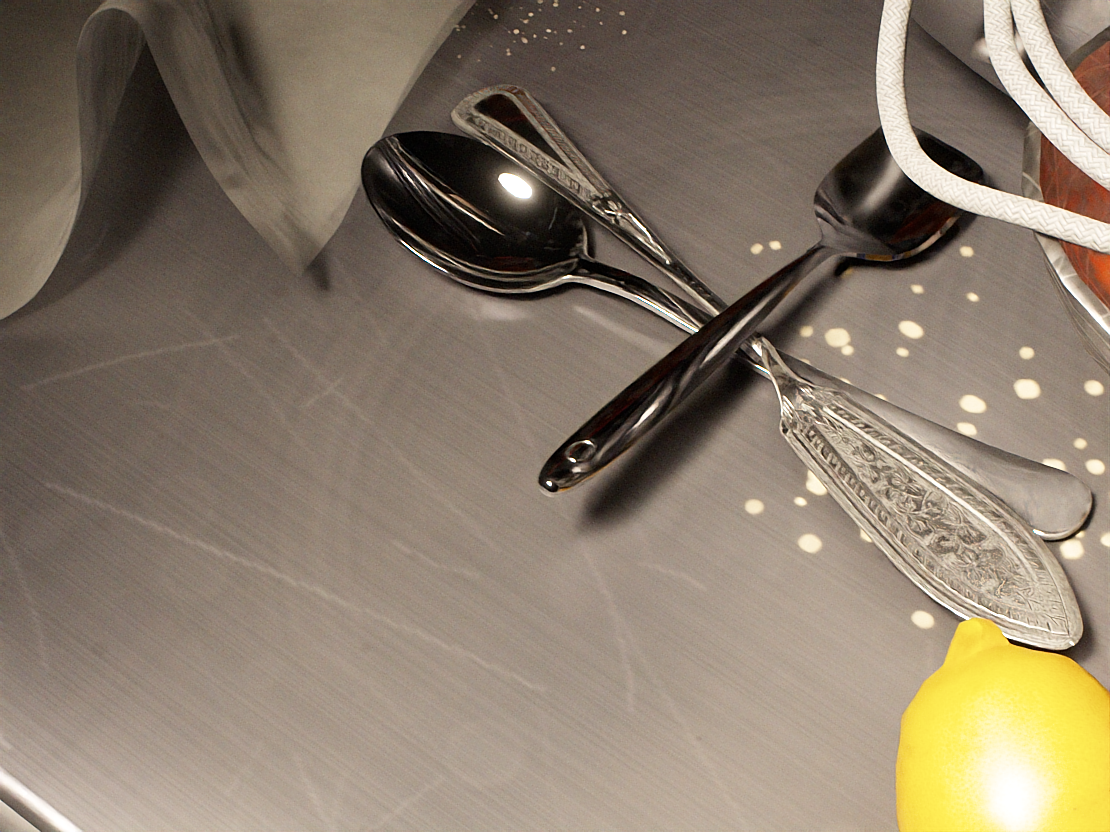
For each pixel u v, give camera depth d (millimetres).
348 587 534
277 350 568
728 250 579
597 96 605
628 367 562
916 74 607
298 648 527
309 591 534
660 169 592
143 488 549
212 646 528
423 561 537
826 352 563
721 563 535
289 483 549
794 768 509
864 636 524
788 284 554
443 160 584
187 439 556
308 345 568
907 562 523
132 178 597
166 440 556
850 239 575
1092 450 547
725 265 576
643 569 534
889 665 520
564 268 571
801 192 587
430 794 508
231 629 530
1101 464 544
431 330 569
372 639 528
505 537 540
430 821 505
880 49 444
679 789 507
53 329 573
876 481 536
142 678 524
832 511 541
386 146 581
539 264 576
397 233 571
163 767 513
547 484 517
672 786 508
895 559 524
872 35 614
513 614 530
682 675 521
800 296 571
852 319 567
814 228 582
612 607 530
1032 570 520
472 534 540
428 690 521
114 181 596
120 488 550
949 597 518
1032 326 565
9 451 556
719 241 580
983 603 516
